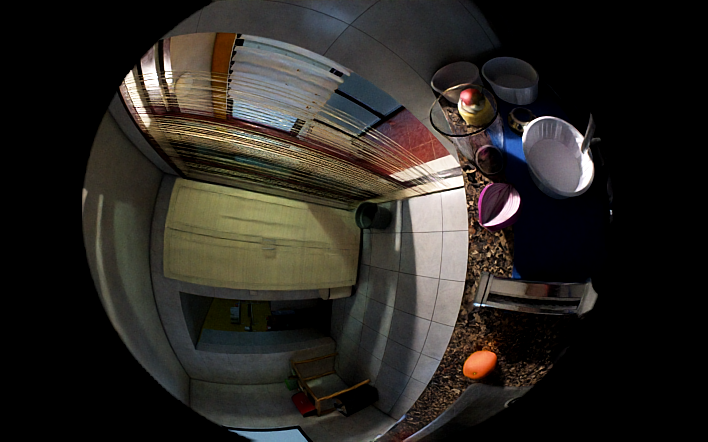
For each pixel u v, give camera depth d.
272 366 1.140
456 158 0.641
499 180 0.175
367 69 0.279
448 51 0.159
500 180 0.174
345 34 0.169
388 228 1.523
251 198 1.135
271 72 1.006
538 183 0.103
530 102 0.087
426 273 1.077
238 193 1.075
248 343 1.310
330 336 1.907
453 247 0.950
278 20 0.101
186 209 0.796
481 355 0.094
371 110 1.726
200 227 0.858
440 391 0.105
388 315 1.242
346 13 0.104
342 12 0.101
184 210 0.785
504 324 0.107
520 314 0.093
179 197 0.761
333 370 1.598
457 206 0.982
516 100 0.109
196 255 0.804
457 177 0.981
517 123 0.119
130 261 0.343
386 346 1.114
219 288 1.127
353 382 1.194
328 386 1.175
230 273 0.948
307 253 1.360
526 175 0.131
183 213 0.777
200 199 0.878
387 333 1.171
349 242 1.644
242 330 2.229
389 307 1.265
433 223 1.131
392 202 1.545
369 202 1.499
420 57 0.207
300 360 1.386
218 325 2.027
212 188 0.945
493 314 0.132
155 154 0.515
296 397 0.737
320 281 1.390
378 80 0.313
